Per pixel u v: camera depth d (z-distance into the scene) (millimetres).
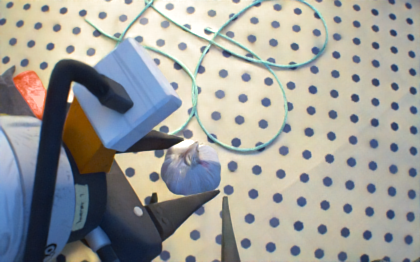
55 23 493
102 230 206
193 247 418
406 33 511
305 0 518
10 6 500
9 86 410
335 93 478
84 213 187
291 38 498
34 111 418
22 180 149
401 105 477
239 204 433
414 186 446
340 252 421
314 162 451
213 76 478
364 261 418
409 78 490
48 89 121
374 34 507
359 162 453
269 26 502
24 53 479
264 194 438
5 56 477
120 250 212
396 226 431
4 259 145
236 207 432
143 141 301
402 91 483
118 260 201
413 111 476
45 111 121
